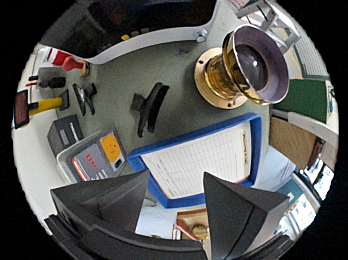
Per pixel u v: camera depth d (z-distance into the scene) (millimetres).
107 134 148
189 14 53
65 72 123
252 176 171
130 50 114
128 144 177
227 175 179
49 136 107
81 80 136
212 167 173
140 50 120
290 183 1141
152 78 136
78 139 161
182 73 132
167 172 182
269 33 230
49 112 137
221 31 97
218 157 165
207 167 173
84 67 113
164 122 158
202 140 156
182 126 159
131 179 55
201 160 168
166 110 152
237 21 79
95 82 139
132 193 53
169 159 172
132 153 156
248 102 136
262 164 176
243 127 144
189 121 155
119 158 169
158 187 206
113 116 160
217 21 89
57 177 130
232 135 150
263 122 144
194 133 144
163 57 124
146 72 133
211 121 153
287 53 497
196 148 161
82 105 126
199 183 189
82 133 177
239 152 159
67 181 145
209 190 68
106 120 164
